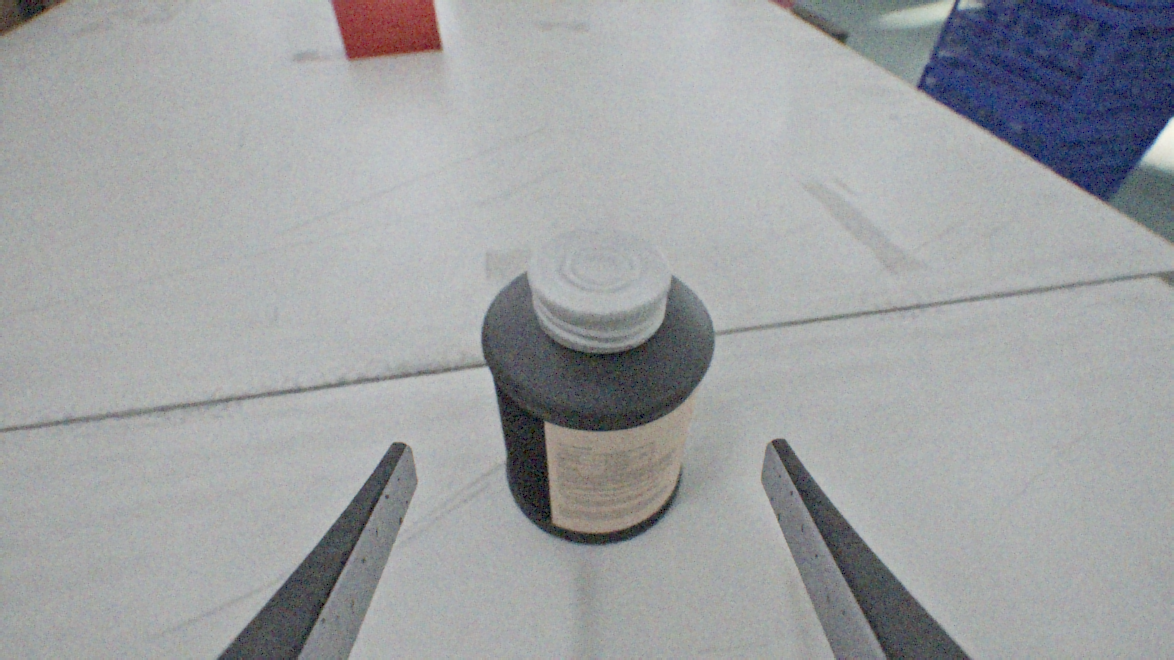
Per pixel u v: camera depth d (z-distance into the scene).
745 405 0.304
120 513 0.255
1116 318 0.359
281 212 0.441
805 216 0.444
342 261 0.395
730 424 0.295
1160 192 1.911
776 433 0.291
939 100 1.937
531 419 0.191
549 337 0.192
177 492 0.263
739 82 0.657
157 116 0.571
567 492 0.216
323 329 0.344
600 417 0.175
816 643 0.218
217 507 0.257
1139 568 0.241
